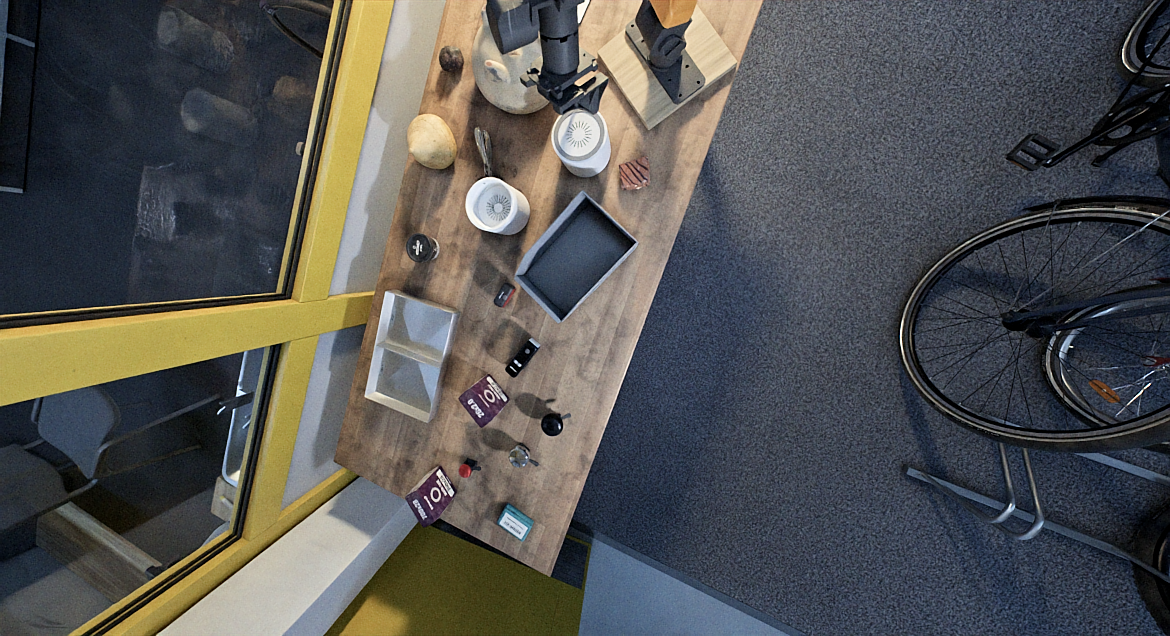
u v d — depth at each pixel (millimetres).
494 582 1409
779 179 1402
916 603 1403
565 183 805
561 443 855
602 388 821
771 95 1386
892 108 1299
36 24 2325
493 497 911
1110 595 1259
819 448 1442
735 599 1566
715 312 1495
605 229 787
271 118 1957
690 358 1533
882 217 1332
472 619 1259
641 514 1638
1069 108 1186
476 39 731
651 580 1651
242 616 833
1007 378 1280
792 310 1427
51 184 2435
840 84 1330
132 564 2230
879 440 1390
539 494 879
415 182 894
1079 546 1269
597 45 765
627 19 747
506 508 880
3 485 1712
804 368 1432
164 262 2237
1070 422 1248
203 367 2228
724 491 1543
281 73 1919
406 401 946
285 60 1906
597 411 828
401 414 957
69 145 2362
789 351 1441
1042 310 925
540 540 889
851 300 1376
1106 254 1192
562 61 514
